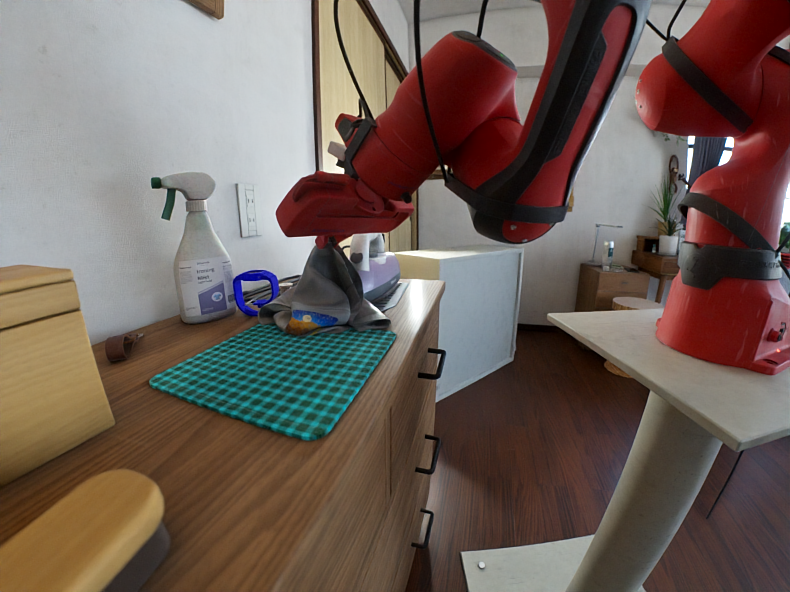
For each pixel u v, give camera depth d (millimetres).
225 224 594
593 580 406
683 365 275
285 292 485
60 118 293
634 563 350
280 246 778
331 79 990
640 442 369
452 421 1342
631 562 353
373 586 290
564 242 2157
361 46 1222
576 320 444
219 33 512
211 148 541
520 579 622
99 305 367
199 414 220
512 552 702
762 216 226
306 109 845
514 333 1844
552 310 2292
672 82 251
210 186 430
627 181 1899
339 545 191
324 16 901
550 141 208
